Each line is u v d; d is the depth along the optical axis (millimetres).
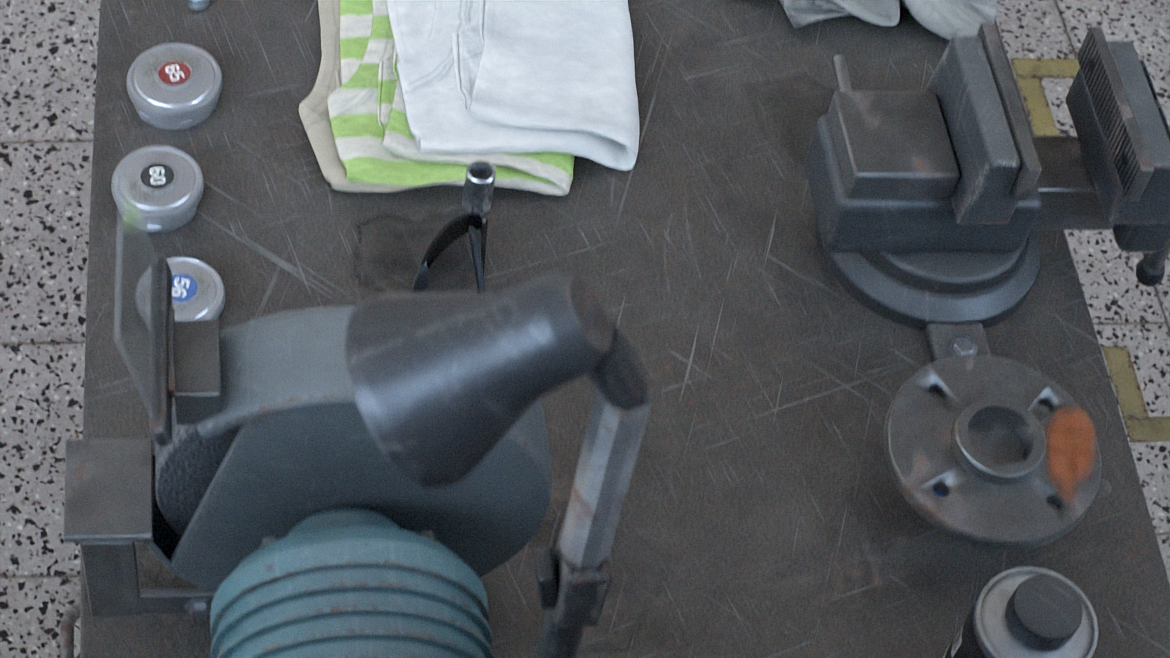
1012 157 1240
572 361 690
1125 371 2449
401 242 1321
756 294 1337
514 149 1345
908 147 1279
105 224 1297
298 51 1406
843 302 1343
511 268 1321
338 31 1414
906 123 1291
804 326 1327
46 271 2316
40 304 2288
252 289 1284
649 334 1306
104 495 1038
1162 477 2365
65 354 2254
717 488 1246
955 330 1329
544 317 686
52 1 2561
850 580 1221
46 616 2065
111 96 1360
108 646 1127
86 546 1030
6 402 2207
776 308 1332
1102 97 1299
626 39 1435
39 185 2386
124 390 1227
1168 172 1261
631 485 1239
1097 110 1308
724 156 1403
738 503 1242
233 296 1278
